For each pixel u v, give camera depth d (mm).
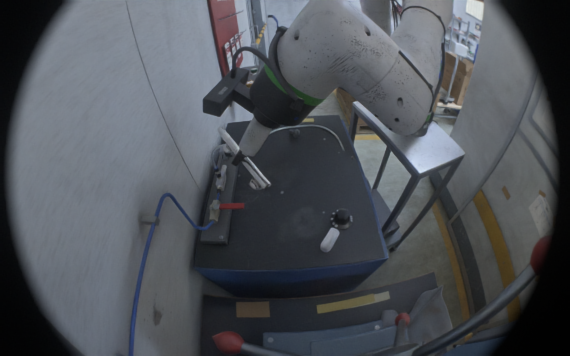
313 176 637
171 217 423
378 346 227
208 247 502
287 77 239
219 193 575
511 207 655
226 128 849
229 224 540
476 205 1004
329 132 777
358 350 229
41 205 107
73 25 110
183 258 447
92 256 180
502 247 680
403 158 644
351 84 232
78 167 176
